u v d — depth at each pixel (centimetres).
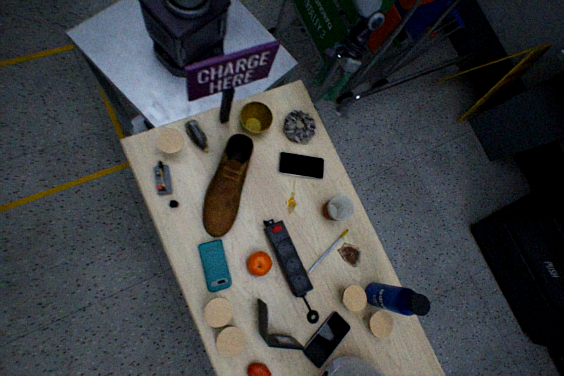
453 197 222.5
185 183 92.4
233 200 88.3
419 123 229.3
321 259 95.2
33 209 167.6
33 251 163.7
